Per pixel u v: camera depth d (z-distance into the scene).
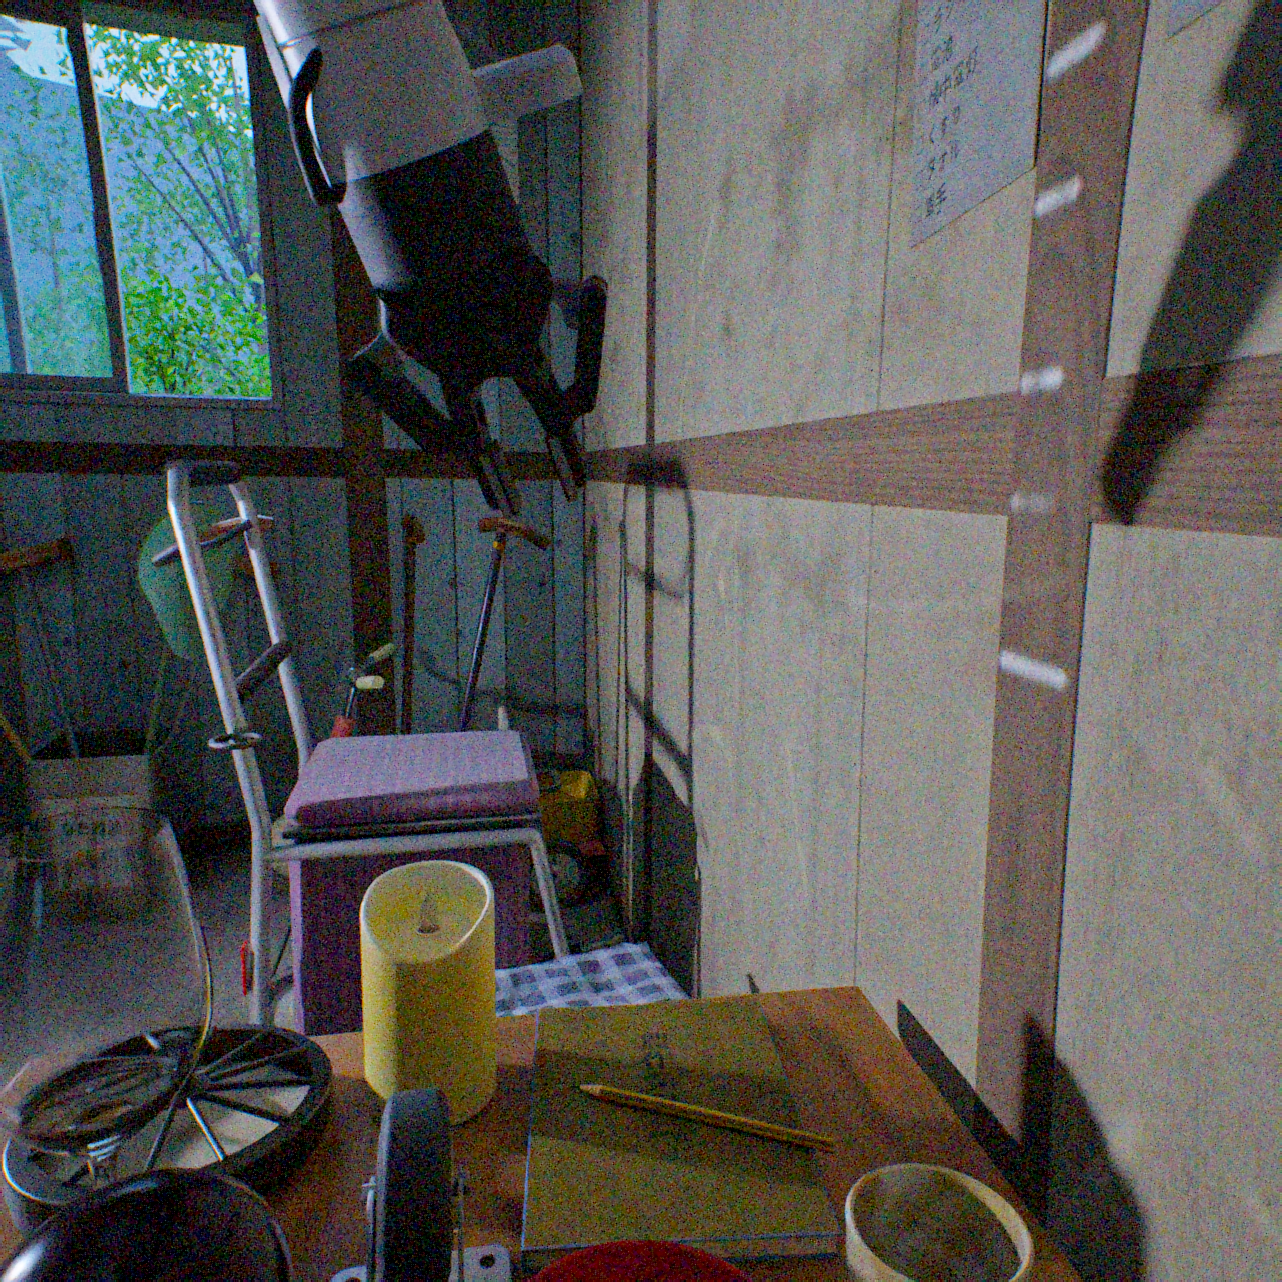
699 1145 0.553
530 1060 0.650
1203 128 0.431
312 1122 0.555
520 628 2.562
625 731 1.980
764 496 1.031
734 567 1.151
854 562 0.800
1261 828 0.405
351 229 0.455
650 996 0.988
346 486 2.429
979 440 0.605
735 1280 0.410
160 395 2.330
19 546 2.333
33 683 2.386
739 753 1.151
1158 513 0.455
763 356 1.026
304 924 1.274
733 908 1.198
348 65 0.409
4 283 2.277
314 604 2.465
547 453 2.499
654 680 1.660
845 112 0.805
